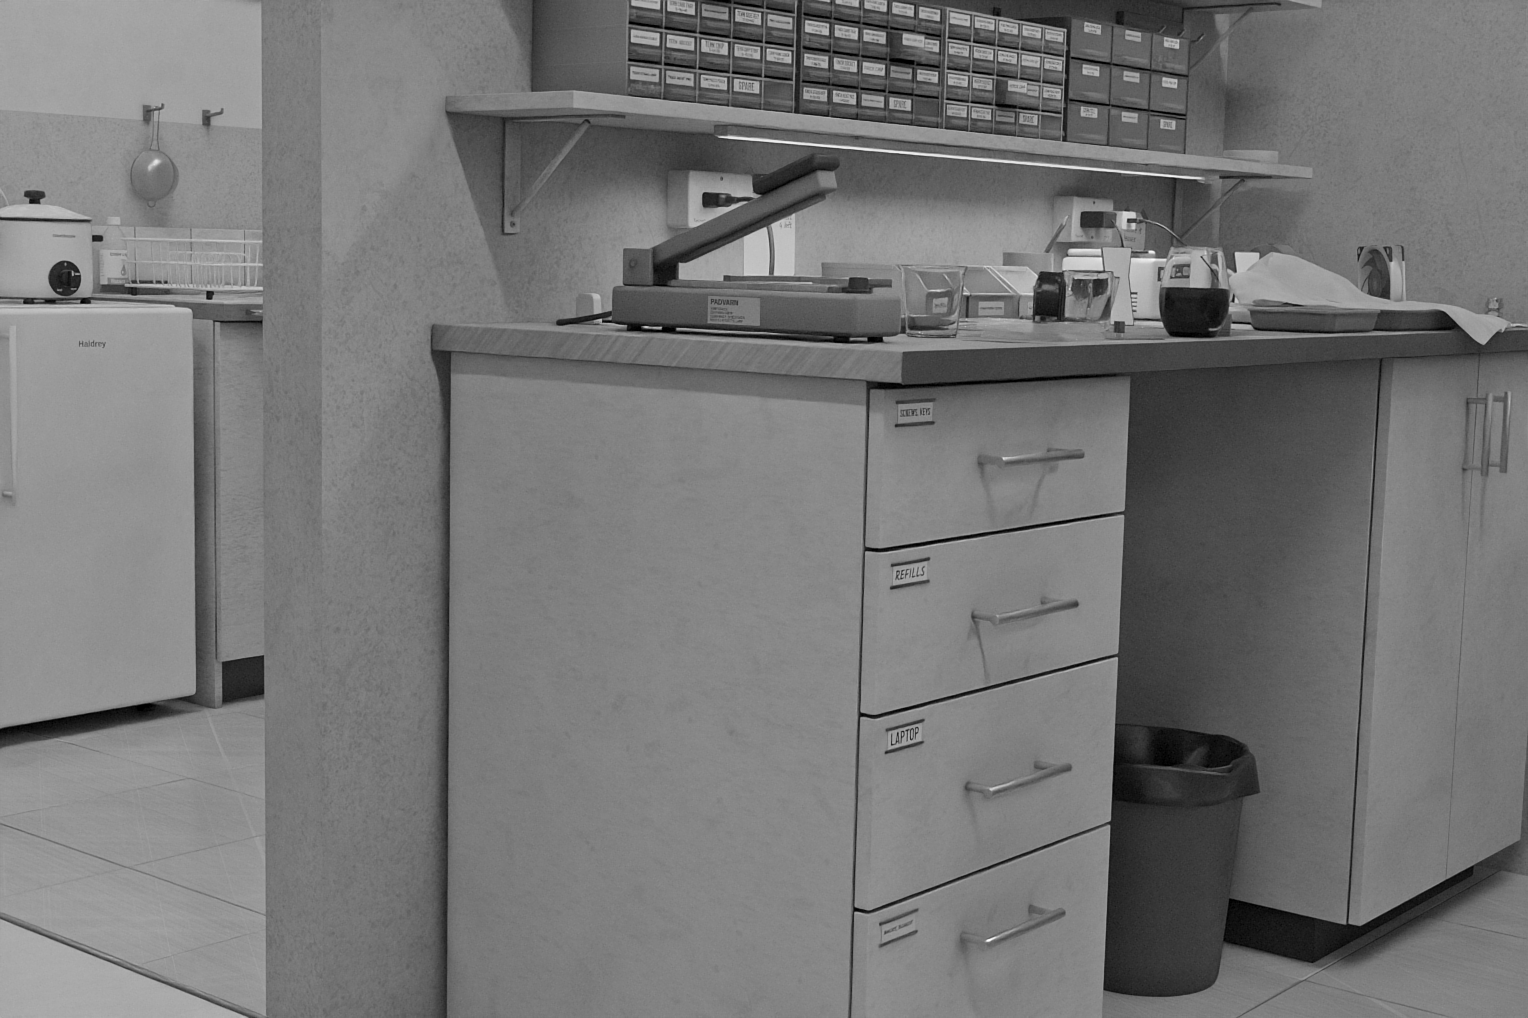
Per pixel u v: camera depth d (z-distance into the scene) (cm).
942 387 205.8
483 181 240.4
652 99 231.6
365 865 236.6
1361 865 296.3
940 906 214.3
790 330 212.7
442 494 240.2
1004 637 218.7
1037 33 297.7
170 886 326.3
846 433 201.6
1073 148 298.6
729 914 215.9
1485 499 318.4
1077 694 231.2
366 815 236.0
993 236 321.0
